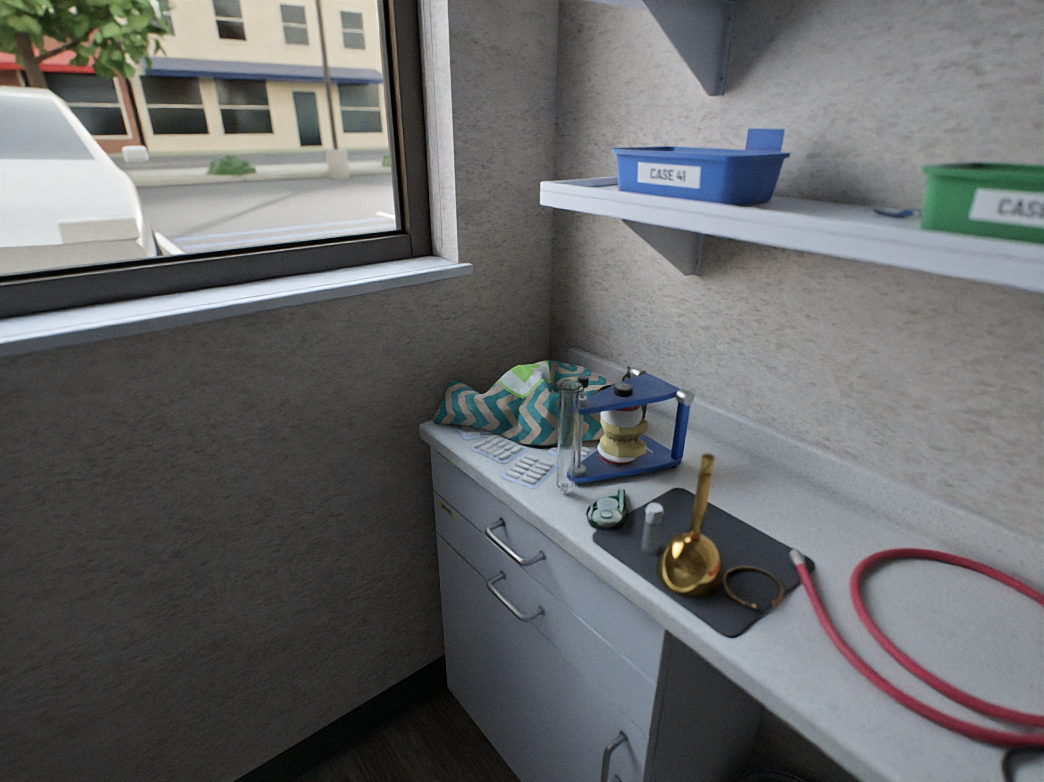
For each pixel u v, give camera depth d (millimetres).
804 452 869
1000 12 592
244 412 925
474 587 1092
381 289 978
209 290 901
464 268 1067
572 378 1070
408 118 1022
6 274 780
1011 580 689
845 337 796
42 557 817
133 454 845
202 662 1029
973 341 684
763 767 1133
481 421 989
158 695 998
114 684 943
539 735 1043
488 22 960
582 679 876
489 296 1152
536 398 976
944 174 509
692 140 897
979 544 719
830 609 659
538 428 962
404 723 1385
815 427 865
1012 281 460
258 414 941
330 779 1267
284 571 1071
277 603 1085
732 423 956
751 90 807
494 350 1208
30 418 754
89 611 881
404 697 1396
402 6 953
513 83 1026
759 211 605
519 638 1003
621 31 944
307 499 1050
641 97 947
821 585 693
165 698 1008
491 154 1047
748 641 618
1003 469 694
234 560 1001
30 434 760
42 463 779
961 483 733
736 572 707
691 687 814
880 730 529
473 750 1327
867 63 693
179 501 909
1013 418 673
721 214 639
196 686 1038
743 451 953
